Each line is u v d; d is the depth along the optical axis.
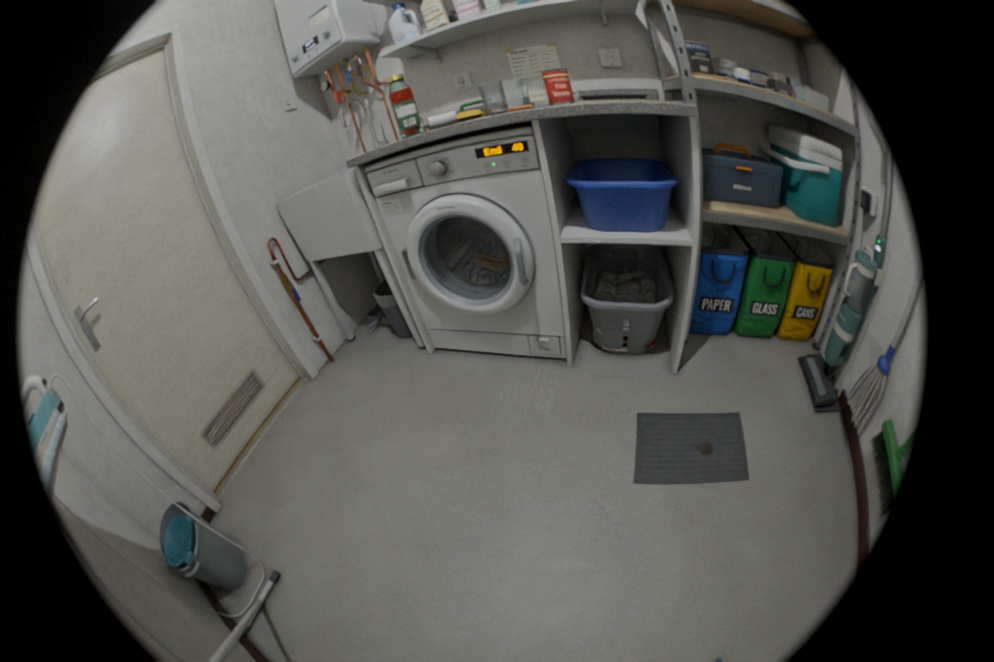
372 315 1.805
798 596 0.218
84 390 0.431
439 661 0.476
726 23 0.445
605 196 0.773
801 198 0.567
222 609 0.534
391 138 1.442
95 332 0.534
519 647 0.483
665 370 1.040
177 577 0.484
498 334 1.268
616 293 1.275
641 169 0.934
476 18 0.733
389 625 0.578
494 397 1.178
